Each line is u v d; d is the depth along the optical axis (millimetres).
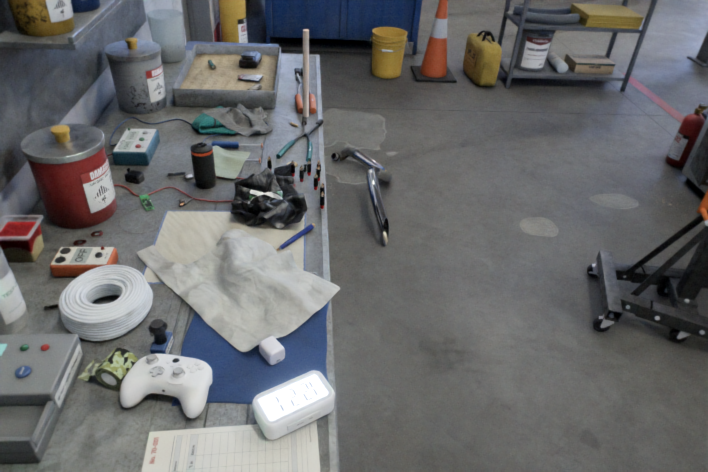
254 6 6516
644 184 3547
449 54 5472
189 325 1115
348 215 3068
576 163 3730
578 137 4068
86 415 934
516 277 2712
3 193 1295
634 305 2387
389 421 2004
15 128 1308
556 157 3786
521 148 3867
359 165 3537
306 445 911
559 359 2293
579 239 3006
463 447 1935
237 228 1390
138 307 1085
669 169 3736
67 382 954
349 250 2811
